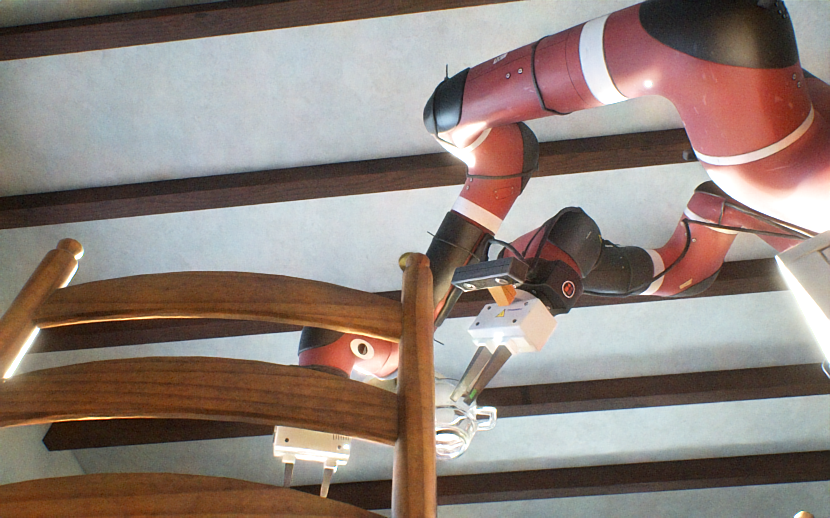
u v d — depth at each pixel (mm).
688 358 3376
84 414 539
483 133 1019
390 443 545
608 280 1174
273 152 2762
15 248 3037
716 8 703
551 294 914
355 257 3050
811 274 507
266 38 2503
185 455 3817
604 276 1168
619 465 3817
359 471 3883
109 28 2350
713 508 4049
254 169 2806
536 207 2897
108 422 3606
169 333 3129
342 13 2316
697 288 1270
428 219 2935
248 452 3799
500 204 1107
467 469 3866
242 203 2738
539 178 2819
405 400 564
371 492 3856
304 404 552
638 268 1196
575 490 3746
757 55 701
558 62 830
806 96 754
